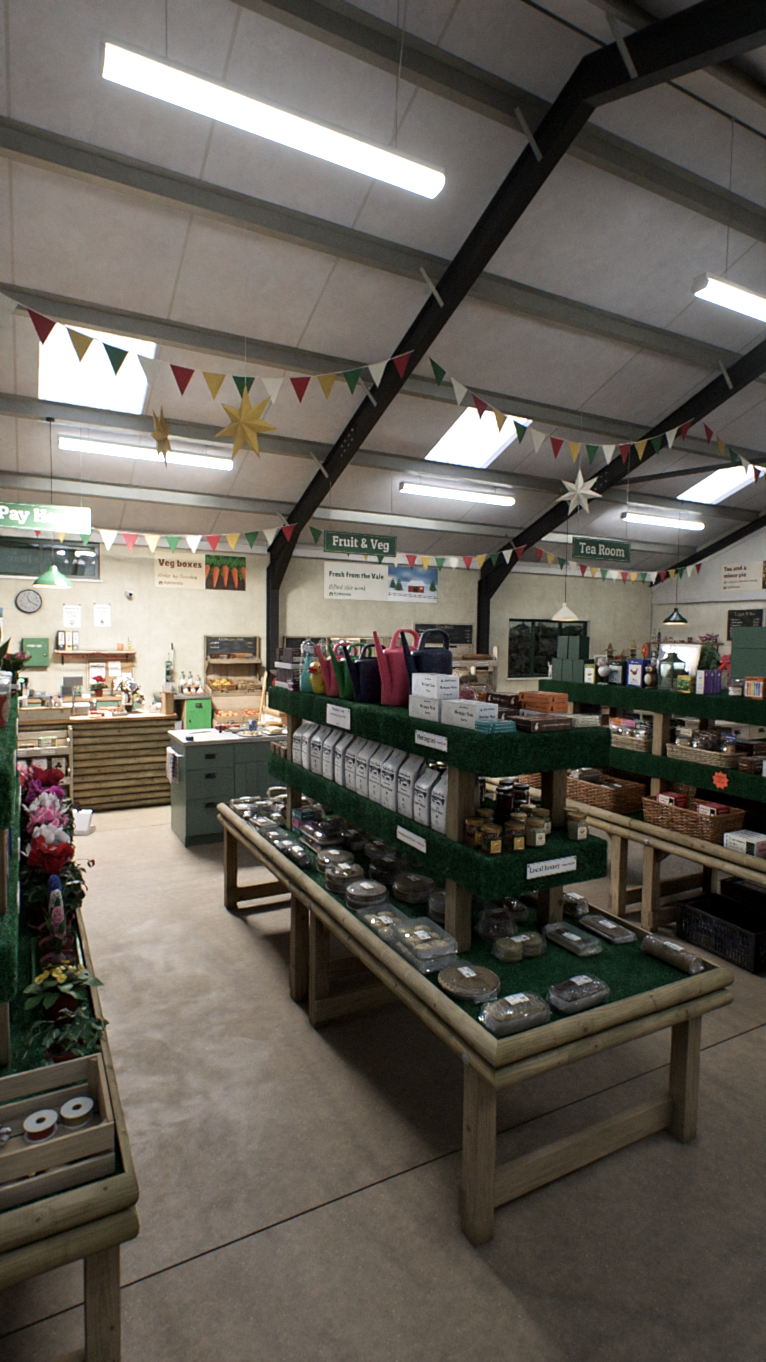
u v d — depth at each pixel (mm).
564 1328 1732
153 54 3131
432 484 9334
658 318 6930
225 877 4342
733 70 4374
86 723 6537
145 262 5416
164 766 6899
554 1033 1922
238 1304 1782
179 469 8104
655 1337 1713
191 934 3961
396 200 5245
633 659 4478
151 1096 2575
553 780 2594
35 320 4846
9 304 4771
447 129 4792
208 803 5603
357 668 3221
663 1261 1923
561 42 4379
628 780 4990
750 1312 1780
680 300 6737
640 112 4890
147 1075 2696
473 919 2737
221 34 4053
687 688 4064
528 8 4171
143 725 6783
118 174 4658
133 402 7023
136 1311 1760
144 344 6317
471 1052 1931
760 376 7949
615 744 4570
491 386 7543
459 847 2366
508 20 4216
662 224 5842
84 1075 1633
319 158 4845
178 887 4687
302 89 4404
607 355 7351
